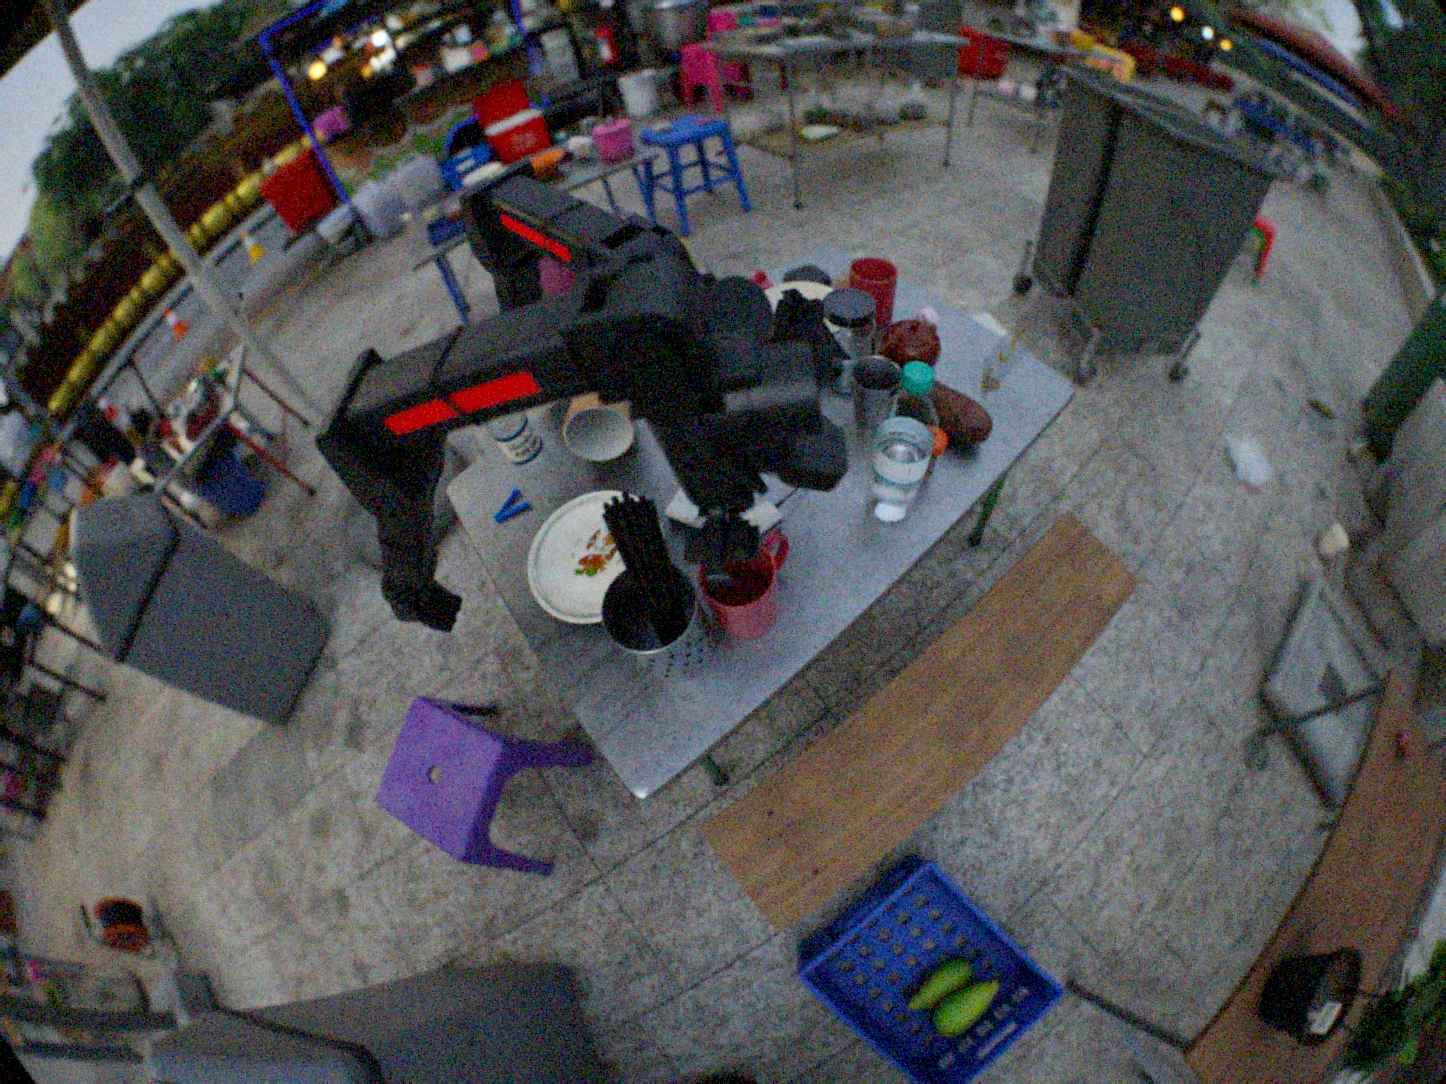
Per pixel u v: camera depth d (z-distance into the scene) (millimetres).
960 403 654
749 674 574
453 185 2782
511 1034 542
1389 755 354
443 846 695
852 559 627
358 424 288
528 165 432
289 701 1135
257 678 1018
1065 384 727
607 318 238
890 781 689
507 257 495
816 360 383
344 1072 246
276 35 1300
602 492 690
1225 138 717
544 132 2965
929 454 527
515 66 2622
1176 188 750
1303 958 248
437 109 2558
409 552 445
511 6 2192
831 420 735
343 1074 243
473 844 710
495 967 794
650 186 2017
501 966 802
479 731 792
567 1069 597
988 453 678
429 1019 436
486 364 260
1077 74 875
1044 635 758
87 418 906
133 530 624
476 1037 472
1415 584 582
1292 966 253
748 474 381
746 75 2987
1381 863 269
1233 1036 253
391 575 494
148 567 666
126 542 600
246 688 983
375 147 2486
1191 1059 262
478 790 741
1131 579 776
